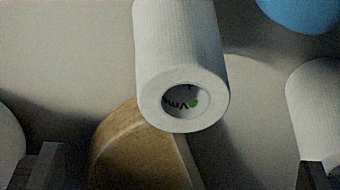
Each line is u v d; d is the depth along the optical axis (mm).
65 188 512
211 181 515
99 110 465
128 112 447
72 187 511
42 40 426
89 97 457
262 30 430
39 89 451
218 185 518
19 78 444
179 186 471
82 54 435
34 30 421
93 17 417
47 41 427
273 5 365
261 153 499
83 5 412
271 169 510
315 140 405
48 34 423
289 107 446
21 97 454
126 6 414
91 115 467
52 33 423
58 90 452
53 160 236
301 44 438
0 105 448
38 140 479
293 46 439
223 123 478
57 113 465
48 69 441
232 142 490
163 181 468
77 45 430
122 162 457
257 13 422
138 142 446
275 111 474
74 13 415
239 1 415
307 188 237
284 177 517
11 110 461
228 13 421
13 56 433
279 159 504
